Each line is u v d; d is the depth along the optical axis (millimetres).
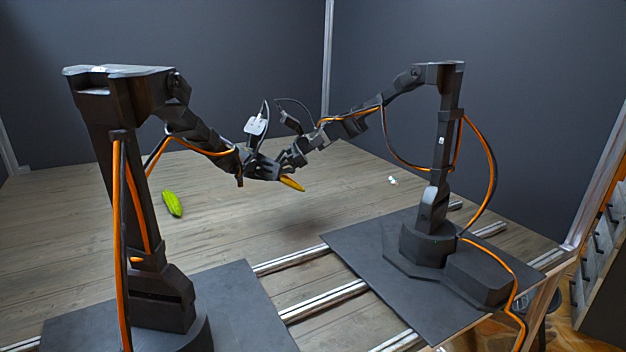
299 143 873
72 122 1245
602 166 751
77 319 582
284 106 1672
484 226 960
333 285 716
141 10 1223
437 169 681
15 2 1049
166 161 1364
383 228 887
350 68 1547
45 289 681
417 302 642
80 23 1149
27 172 1209
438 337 568
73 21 1138
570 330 1699
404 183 1227
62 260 767
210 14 1344
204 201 1053
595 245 1621
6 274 719
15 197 1042
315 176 1264
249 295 647
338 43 1594
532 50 859
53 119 1212
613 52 720
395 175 1295
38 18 1090
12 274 719
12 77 1112
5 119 1144
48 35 1119
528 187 932
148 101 335
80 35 1161
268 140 1672
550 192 884
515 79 910
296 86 1664
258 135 724
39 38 1110
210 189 1134
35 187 1110
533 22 846
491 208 1044
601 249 1616
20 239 838
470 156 1076
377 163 1412
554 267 795
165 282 424
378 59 1371
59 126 1229
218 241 854
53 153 1251
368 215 1000
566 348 1598
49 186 1120
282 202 1061
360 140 1581
